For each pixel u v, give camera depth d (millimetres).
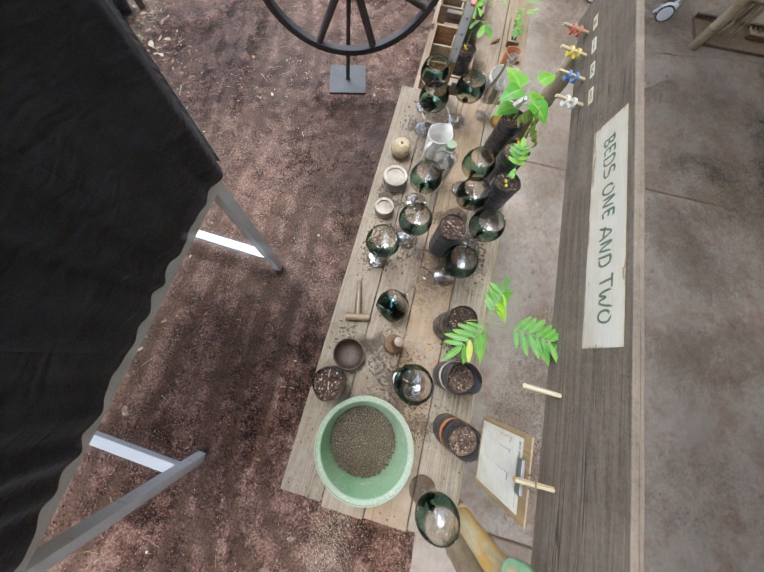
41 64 395
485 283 1059
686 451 1460
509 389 1535
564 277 661
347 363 965
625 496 404
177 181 685
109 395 716
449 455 903
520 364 1571
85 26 428
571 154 768
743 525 1374
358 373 968
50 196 453
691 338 1618
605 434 459
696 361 1583
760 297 1687
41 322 491
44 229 452
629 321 471
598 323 530
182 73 2128
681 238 1788
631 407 430
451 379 841
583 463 484
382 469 884
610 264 540
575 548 457
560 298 655
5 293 429
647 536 1359
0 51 355
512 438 619
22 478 530
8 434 481
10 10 350
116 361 672
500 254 1749
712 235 1795
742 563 1333
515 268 1724
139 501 982
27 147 401
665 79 2147
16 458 518
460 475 888
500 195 975
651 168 1928
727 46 2220
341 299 1038
